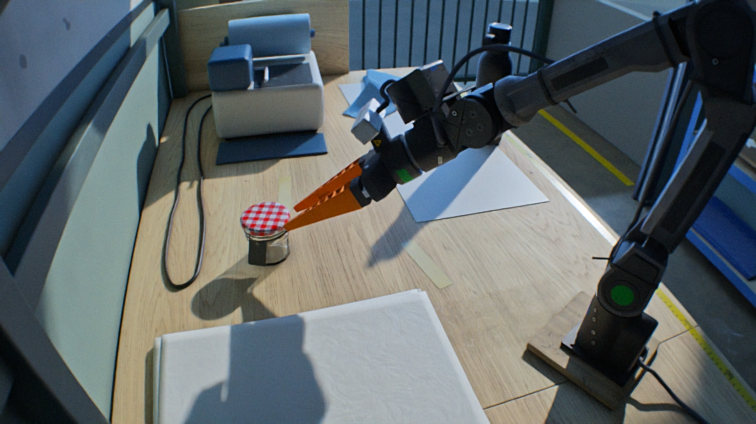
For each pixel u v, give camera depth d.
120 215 0.662
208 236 0.727
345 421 0.469
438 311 0.619
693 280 1.900
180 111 1.127
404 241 0.735
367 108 0.568
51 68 0.428
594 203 2.382
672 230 0.410
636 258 0.431
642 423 0.471
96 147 0.498
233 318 0.593
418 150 0.559
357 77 1.324
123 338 0.549
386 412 0.480
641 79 2.577
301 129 1.006
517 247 0.730
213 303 0.612
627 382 0.507
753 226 1.971
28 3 0.368
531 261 0.704
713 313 1.728
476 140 0.503
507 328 0.596
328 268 0.679
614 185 2.542
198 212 0.779
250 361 0.525
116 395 0.478
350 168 0.635
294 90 0.949
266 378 0.508
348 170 0.636
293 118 0.984
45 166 0.406
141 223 0.748
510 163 0.943
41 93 0.402
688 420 0.466
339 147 0.976
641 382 0.519
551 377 0.532
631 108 2.720
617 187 2.526
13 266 0.283
